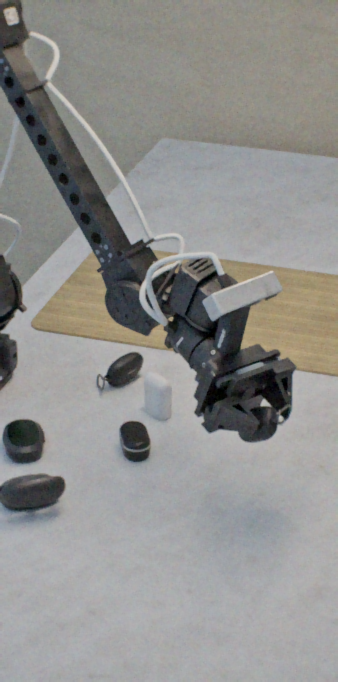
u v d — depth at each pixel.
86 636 1.325
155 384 1.696
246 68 2.690
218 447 1.655
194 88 2.751
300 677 1.272
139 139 2.852
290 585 1.405
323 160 2.625
